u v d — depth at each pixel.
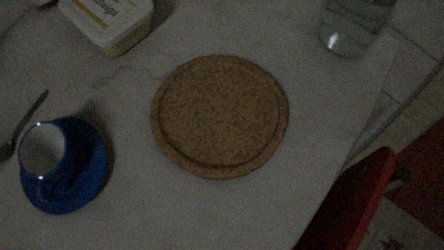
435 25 0.380
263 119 0.348
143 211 0.311
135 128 0.351
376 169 0.309
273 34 0.414
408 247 0.986
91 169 0.319
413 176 1.114
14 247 0.283
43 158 0.312
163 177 0.328
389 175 0.285
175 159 0.324
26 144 0.284
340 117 0.362
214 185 0.325
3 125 0.348
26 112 0.357
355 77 0.388
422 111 0.512
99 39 0.343
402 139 0.609
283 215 0.313
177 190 0.322
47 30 0.418
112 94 0.369
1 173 0.320
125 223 0.305
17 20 0.432
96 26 0.354
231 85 0.365
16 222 0.296
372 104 0.372
